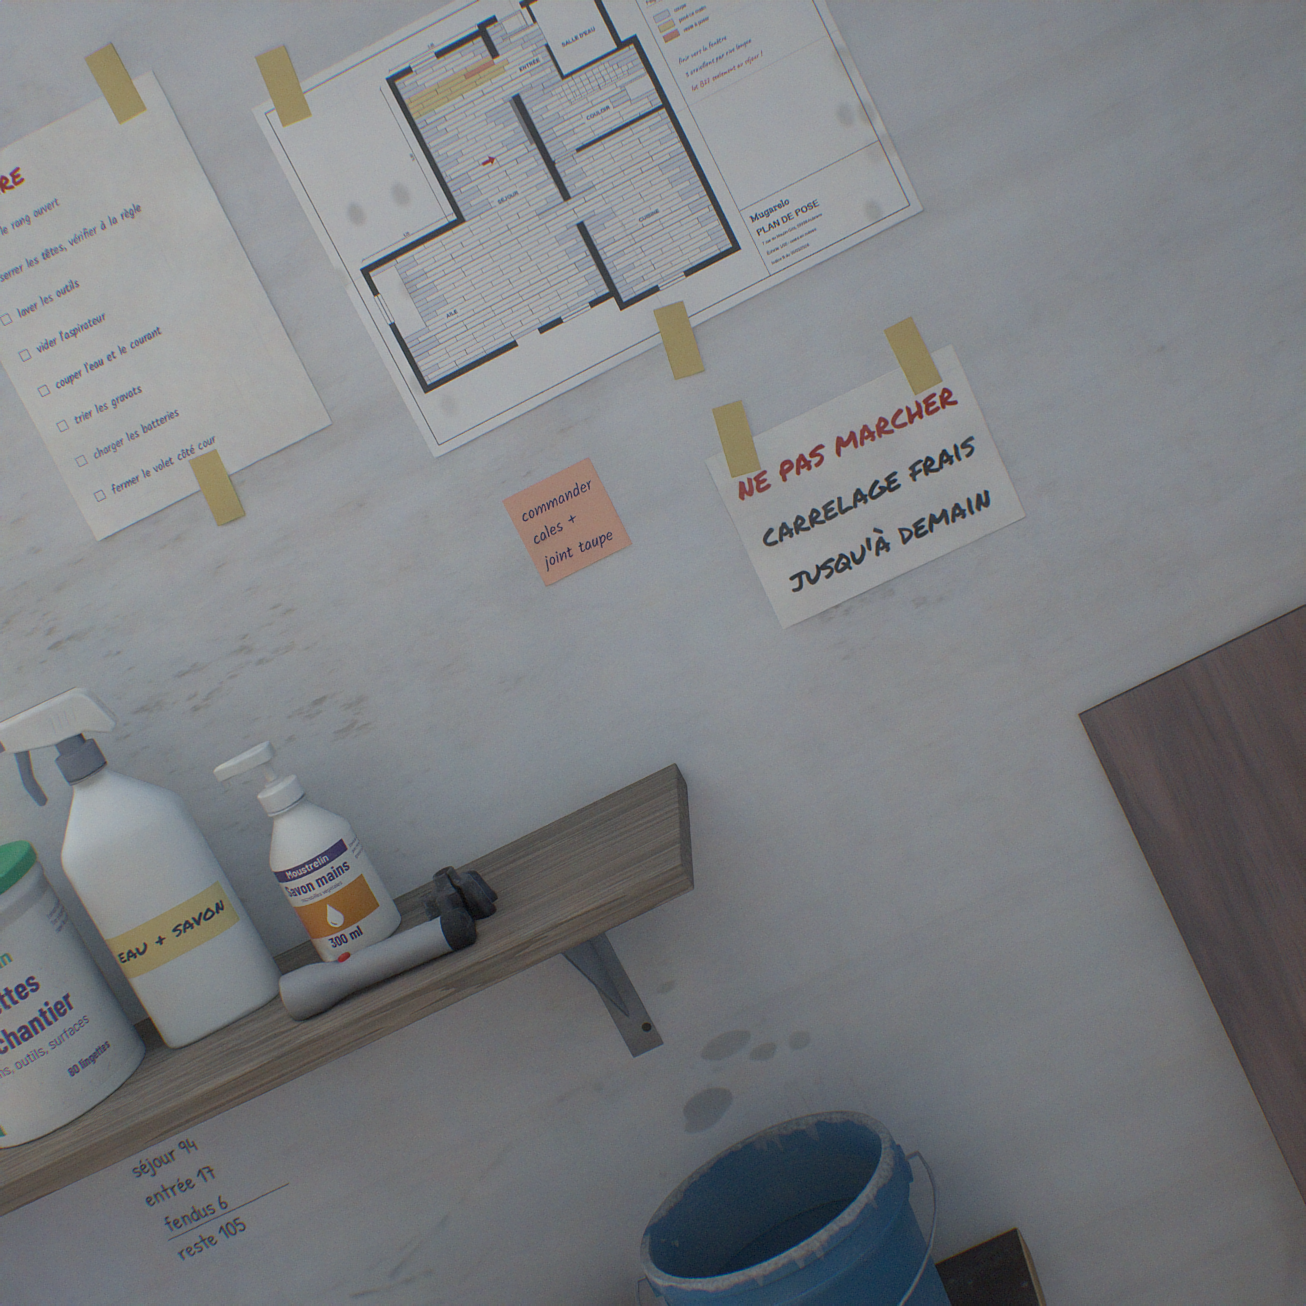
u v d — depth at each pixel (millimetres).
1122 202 1831
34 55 1802
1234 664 1913
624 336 1856
